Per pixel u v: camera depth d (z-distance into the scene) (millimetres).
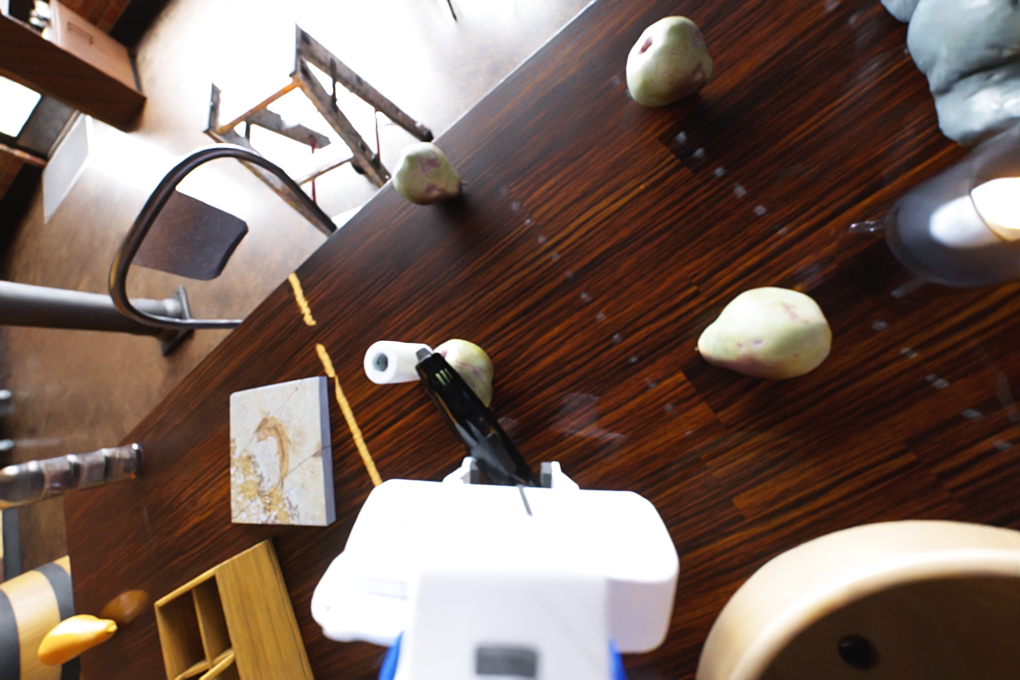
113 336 2449
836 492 237
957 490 214
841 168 262
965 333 223
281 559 414
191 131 2444
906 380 231
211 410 503
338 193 1750
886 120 255
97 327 1750
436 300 382
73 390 2584
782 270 268
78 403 2522
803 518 242
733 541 255
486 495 207
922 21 224
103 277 2651
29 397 2899
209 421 502
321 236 1750
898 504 224
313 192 1247
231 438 455
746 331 221
